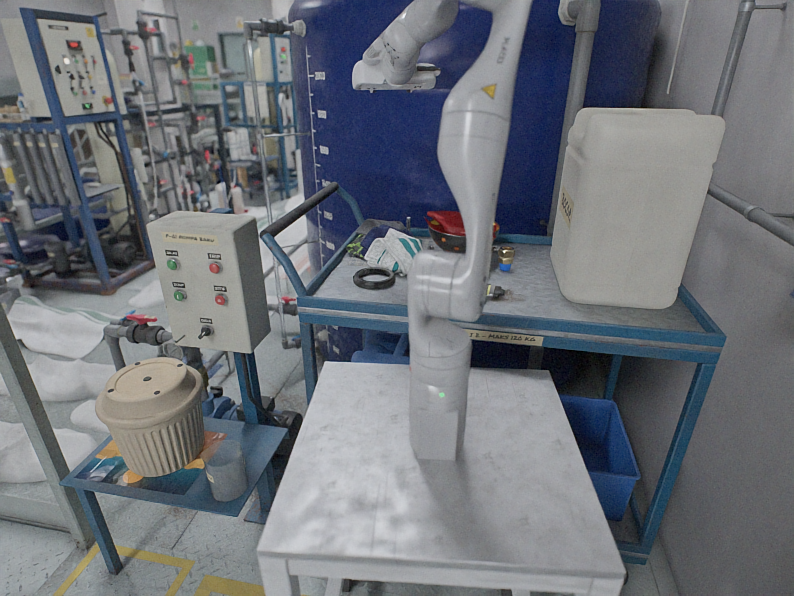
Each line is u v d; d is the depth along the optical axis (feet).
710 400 3.905
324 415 2.761
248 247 3.378
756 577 3.107
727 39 4.159
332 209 5.956
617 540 3.829
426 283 2.055
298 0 5.453
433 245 4.603
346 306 3.340
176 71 36.803
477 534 2.062
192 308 3.487
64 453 5.498
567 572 1.933
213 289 3.377
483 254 2.029
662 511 3.582
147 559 4.447
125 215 11.003
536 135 4.882
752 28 3.757
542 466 2.414
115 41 46.443
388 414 2.771
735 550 3.368
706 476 3.862
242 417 5.191
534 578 1.972
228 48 45.285
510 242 4.696
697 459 4.037
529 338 3.171
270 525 2.099
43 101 8.184
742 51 3.882
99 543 4.135
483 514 2.154
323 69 5.271
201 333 3.459
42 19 7.741
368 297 3.569
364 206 5.560
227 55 45.582
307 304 3.396
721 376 3.765
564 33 4.515
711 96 4.373
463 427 2.463
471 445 2.547
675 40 5.409
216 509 3.538
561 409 2.817
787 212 3.117
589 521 2.123
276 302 9.267
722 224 3.962
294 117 16.531
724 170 4.008
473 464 2.425
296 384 6.904
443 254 2.114
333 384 3.031
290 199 15.292
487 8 2.078
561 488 2.289
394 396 2.922
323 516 2.142
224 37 44.925
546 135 4.907
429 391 2.279
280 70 15.007
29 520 4.827
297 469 2.391
